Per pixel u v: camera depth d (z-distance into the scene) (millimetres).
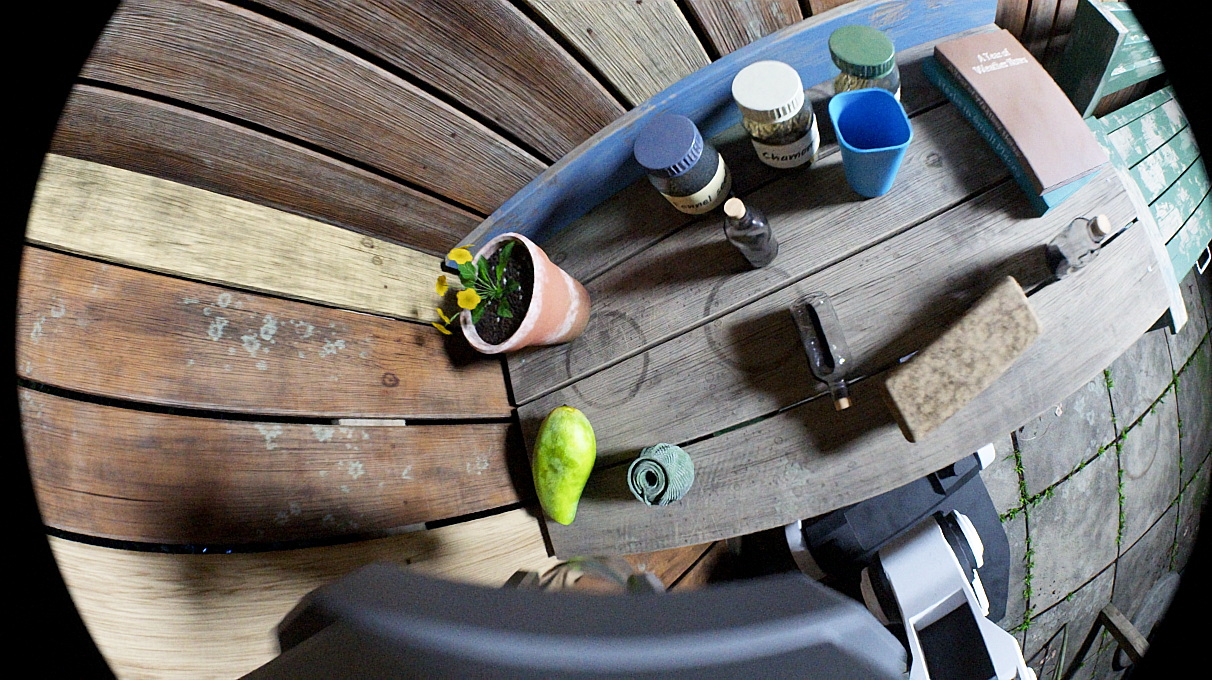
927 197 275
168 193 167
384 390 375
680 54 322
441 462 402
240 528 180
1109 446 418
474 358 513
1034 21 171
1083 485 467
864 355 302
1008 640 168
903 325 284
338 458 298
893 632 634
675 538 373
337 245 373
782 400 338
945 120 259
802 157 315
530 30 258
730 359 370
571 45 301
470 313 422
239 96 167
